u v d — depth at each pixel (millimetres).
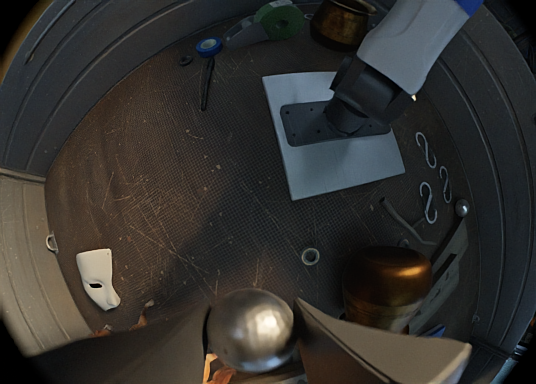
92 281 183
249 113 273
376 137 263
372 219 258
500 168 156
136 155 258
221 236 249
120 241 238
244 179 260
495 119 132
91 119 265
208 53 276
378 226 257
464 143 254
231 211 253
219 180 258
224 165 261
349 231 255
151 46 260
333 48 284
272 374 205
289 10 217
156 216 248
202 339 51
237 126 269
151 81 279
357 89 135
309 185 250
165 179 255
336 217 257
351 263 193
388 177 268
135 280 231
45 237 190
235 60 287
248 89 278
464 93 190
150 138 263
